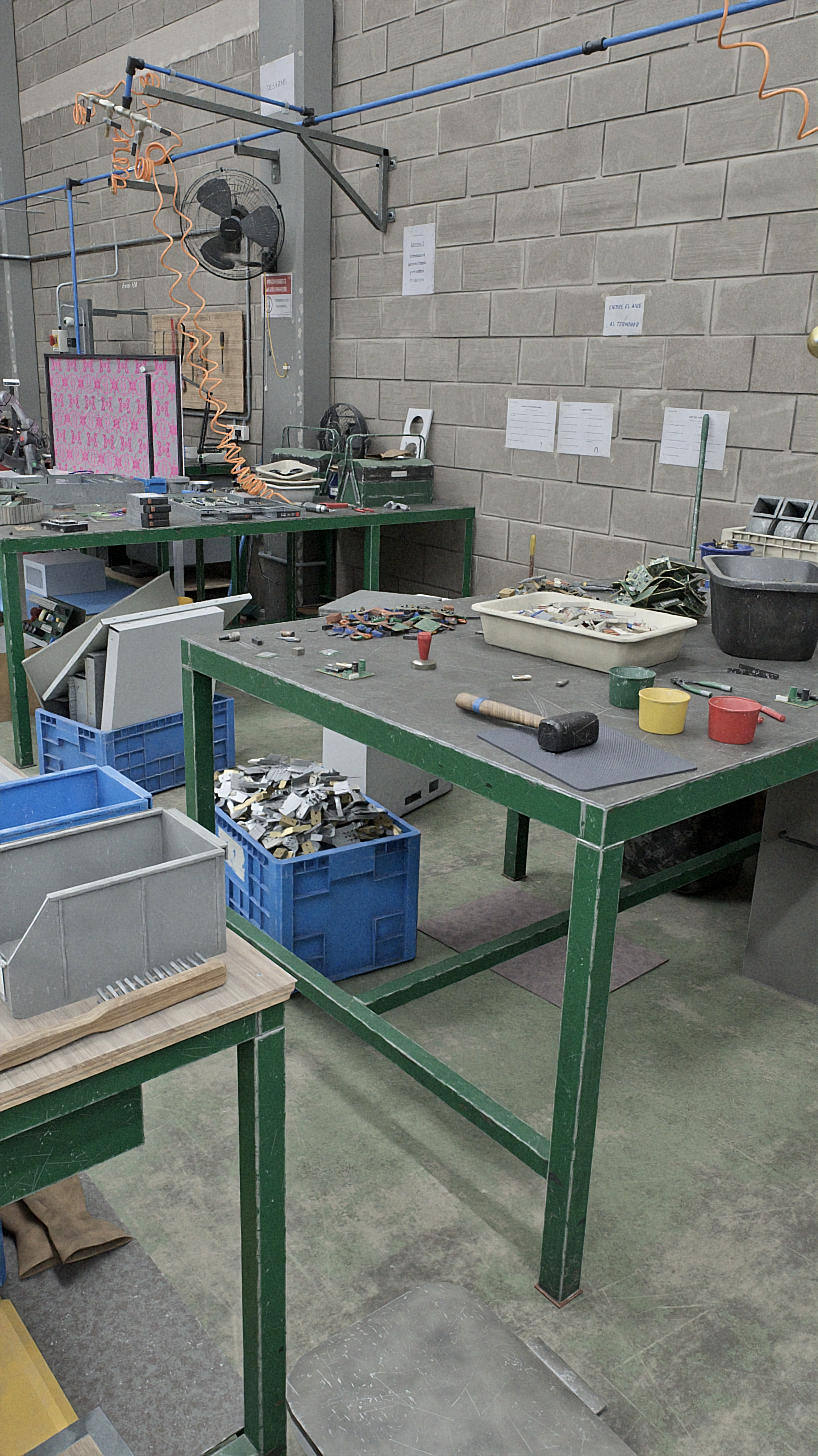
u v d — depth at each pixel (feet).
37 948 3.514
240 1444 4.444
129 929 3.713
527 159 15.159
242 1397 4.628
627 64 13.666
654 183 13.662
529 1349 3.663
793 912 8.703
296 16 17.422
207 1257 6.083
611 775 5.308
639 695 6.037
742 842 9.787
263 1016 3.809
